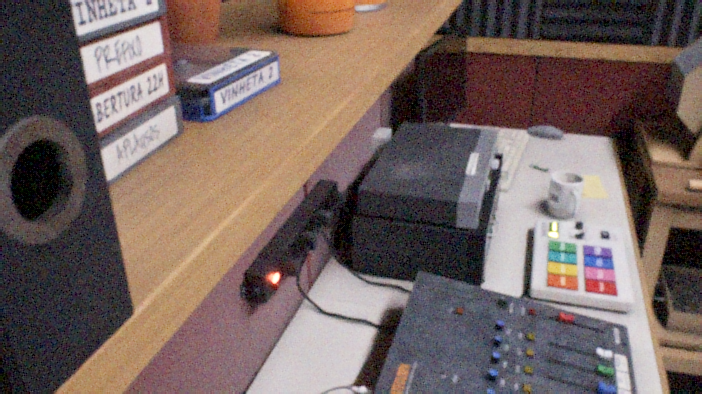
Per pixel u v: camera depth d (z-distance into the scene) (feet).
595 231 4.657
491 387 3.069
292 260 3.369
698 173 5.395
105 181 0.615
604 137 6.719
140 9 1.024
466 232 3.979
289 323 3.992
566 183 5.173
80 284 0.598
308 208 3.839
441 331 3.395
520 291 4.164
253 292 3.190
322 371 3.482
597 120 6.815
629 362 3.362
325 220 3.856
